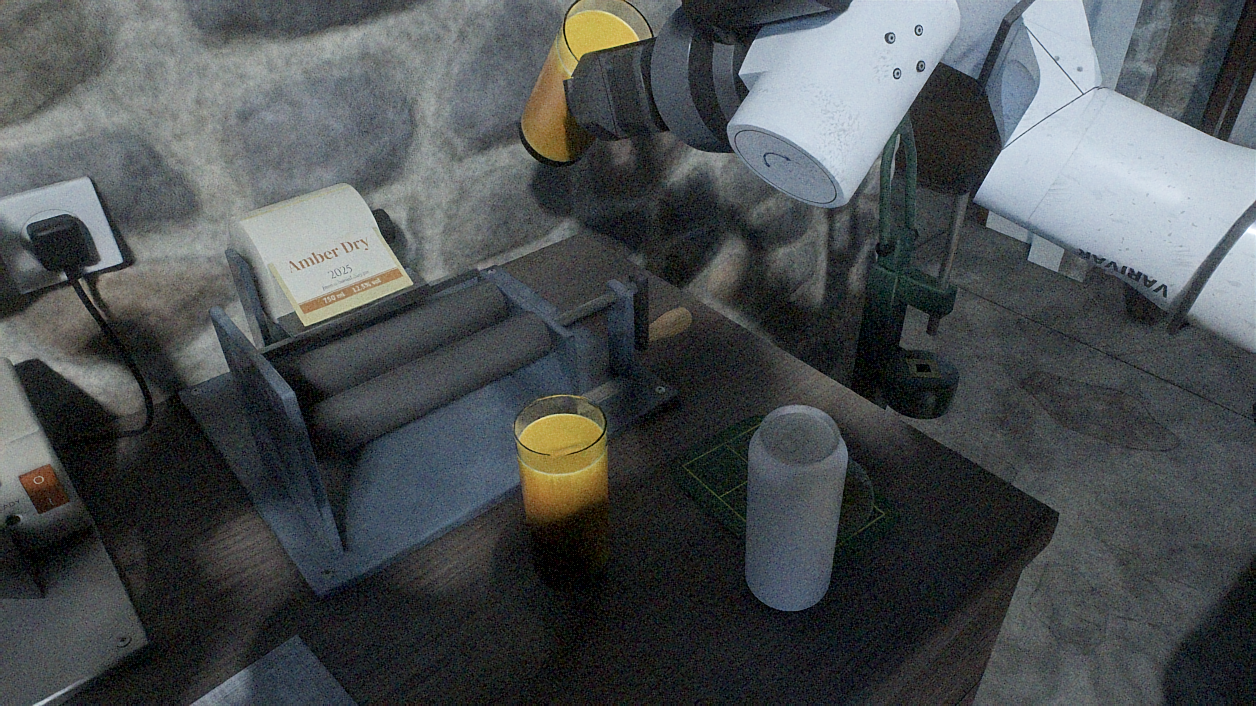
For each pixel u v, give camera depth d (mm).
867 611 674
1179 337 2433
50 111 731
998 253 2815
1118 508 1919
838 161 373
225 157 841
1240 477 1992
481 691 622
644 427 849
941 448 820
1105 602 1719
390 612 677
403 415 708
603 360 917
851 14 376
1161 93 2360
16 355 800
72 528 722
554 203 1129
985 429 2133
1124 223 350
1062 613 1699
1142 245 351
